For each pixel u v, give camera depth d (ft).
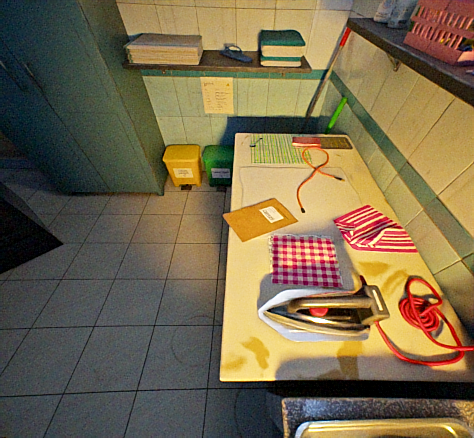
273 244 2.509
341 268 2.340
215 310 4.471
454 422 1.406
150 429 3.351
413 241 2.603
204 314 4.417
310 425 1.372
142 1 4.188
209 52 4.598
